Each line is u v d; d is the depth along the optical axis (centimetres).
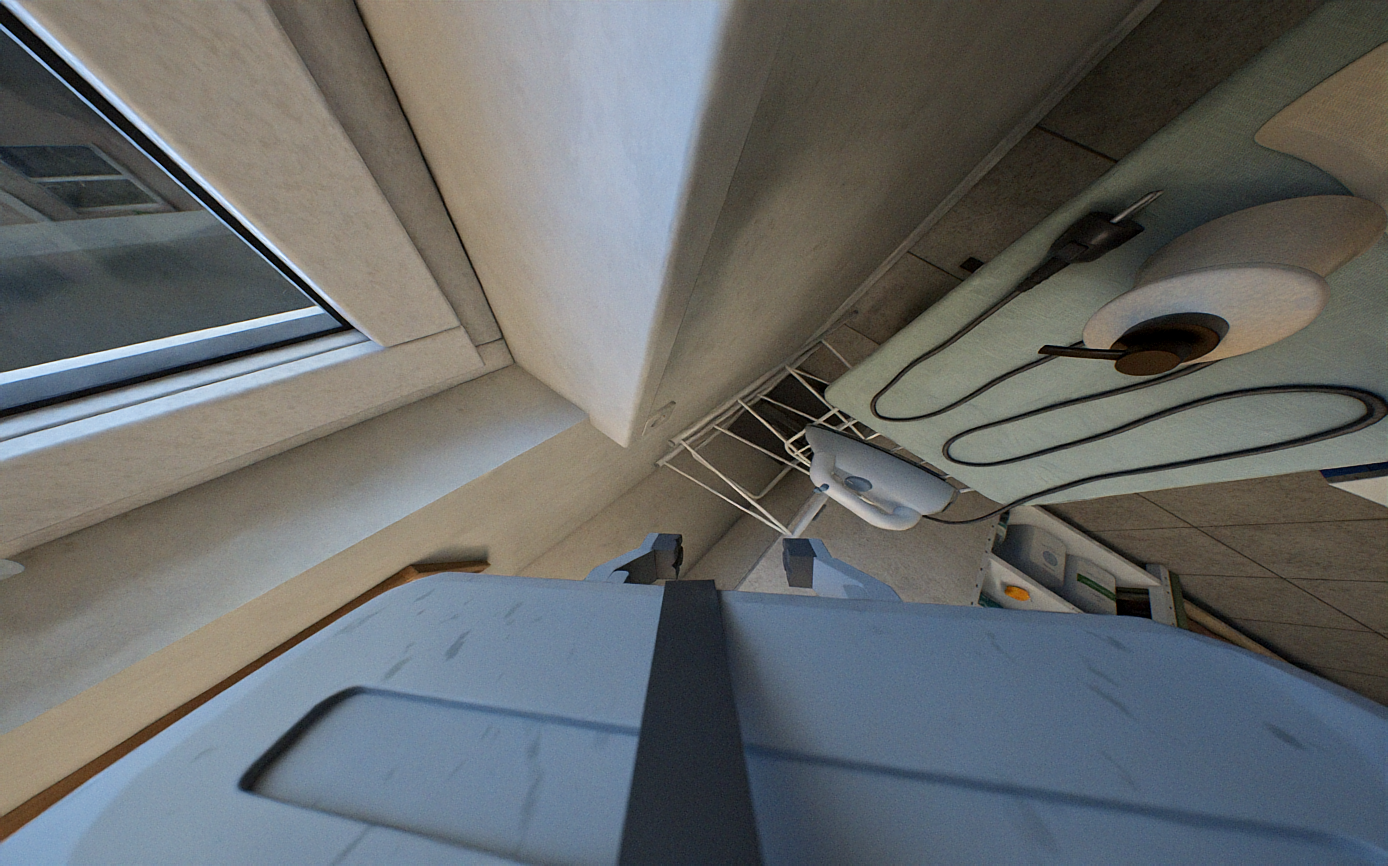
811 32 14.7
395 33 12.5
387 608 7.9
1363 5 13.9
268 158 12.8
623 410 28.0
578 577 107.8
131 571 20.3
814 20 14.3
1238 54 48.5
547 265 18.2
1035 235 24.2
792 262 38.7
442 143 15.7
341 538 23.8
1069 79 55.7
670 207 11.2
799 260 39.8
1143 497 101.1
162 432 17.8
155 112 10.6
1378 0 13.7
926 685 5.3
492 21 10.0
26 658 17.6
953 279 88.0
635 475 105.6
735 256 27.5
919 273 91.4
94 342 100.3
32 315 100.3
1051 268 23.6
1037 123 62.7
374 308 19.9
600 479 69.4
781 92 16.3
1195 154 18.4
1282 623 105.0
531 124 12.0
